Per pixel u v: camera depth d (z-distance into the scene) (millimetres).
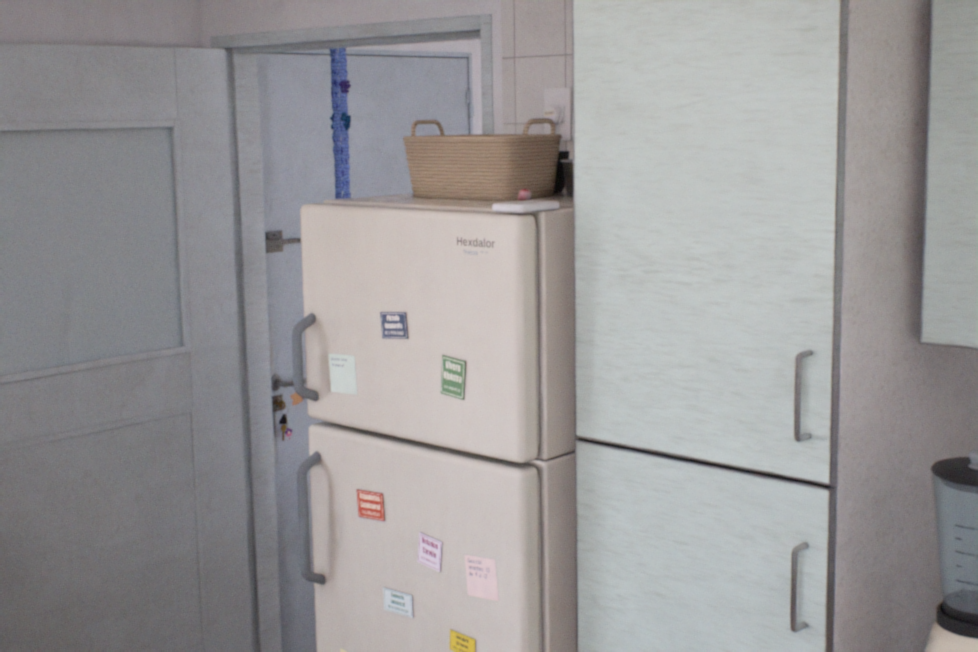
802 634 2113
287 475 4287
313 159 4245
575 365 2357
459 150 2638
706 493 2203
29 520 3502
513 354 2327
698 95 2119
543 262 2341
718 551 2201
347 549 2697
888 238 2103
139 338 3715
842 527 2080
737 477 2158
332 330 2644
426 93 4578
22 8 3495
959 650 2024
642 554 2309
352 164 4366
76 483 3593
